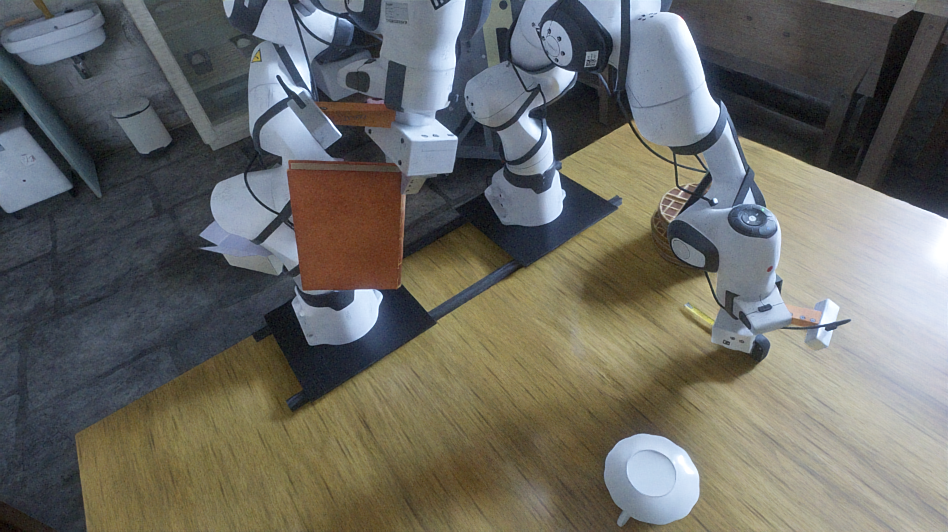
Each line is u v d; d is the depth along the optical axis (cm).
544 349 108.7
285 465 98.8
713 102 81.7
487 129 262.8
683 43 74.6
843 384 94.4
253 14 88.6
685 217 90.8
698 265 90.5
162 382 213.4
